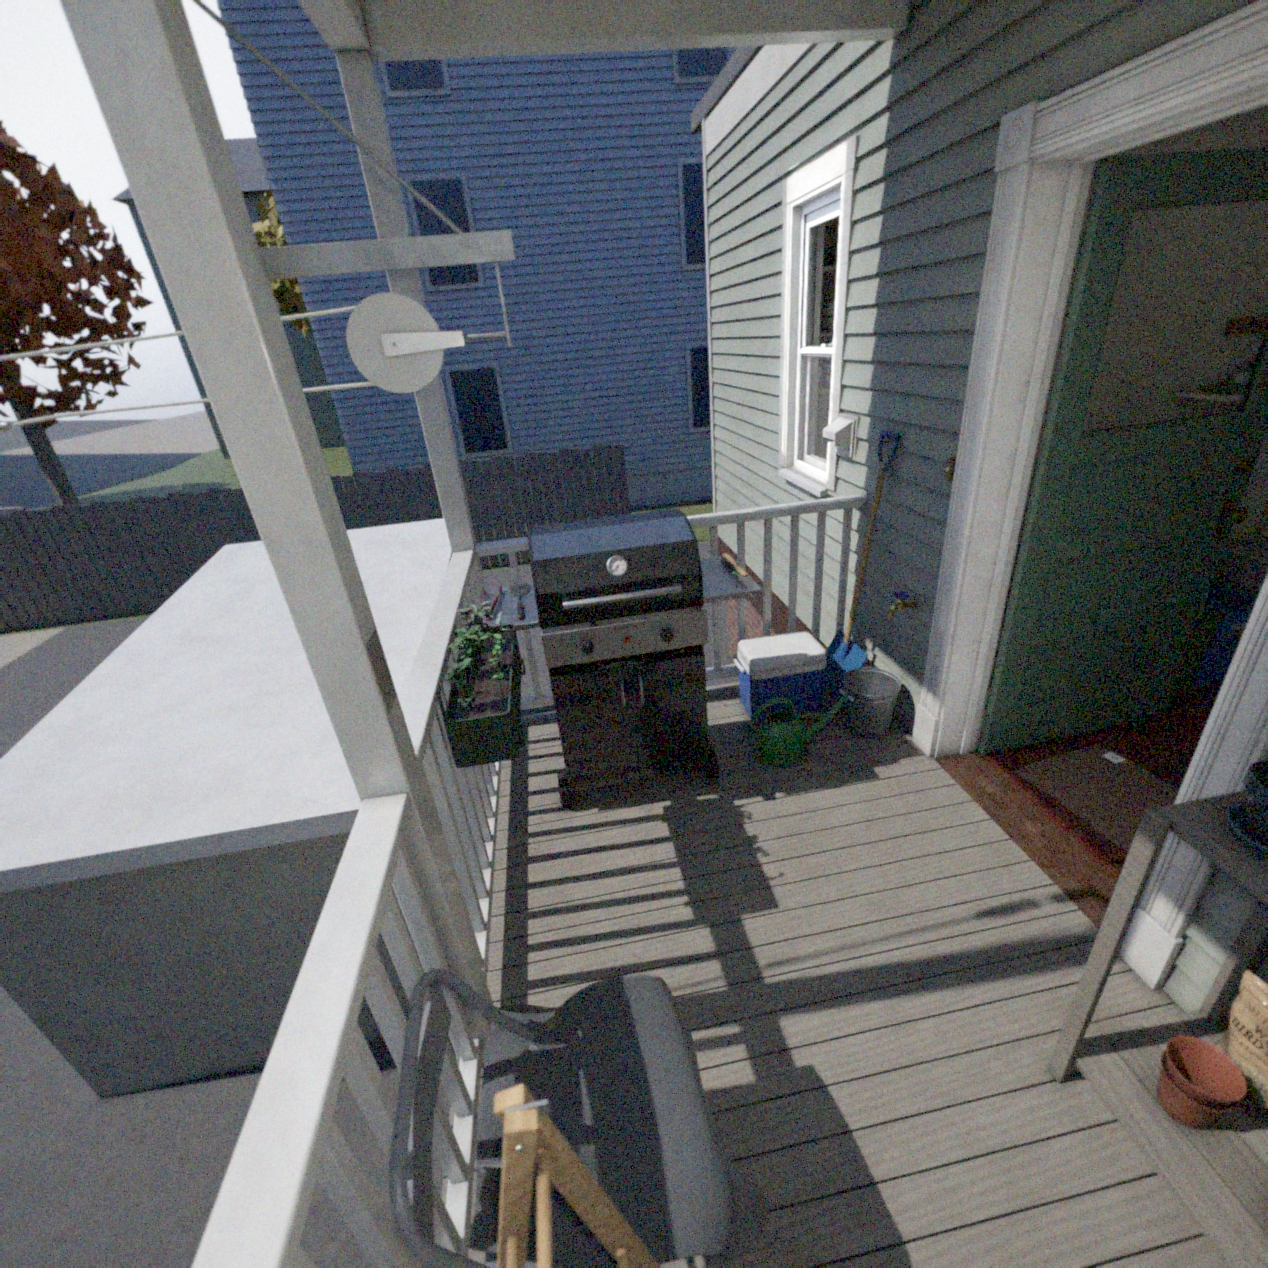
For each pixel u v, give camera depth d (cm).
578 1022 123.5
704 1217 96.2
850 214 261.6
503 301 103.0
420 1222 80.5
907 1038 160.6
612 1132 108.0
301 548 97.8
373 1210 86.4
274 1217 62.3
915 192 219.1
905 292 233.6
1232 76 118.6
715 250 448.9
